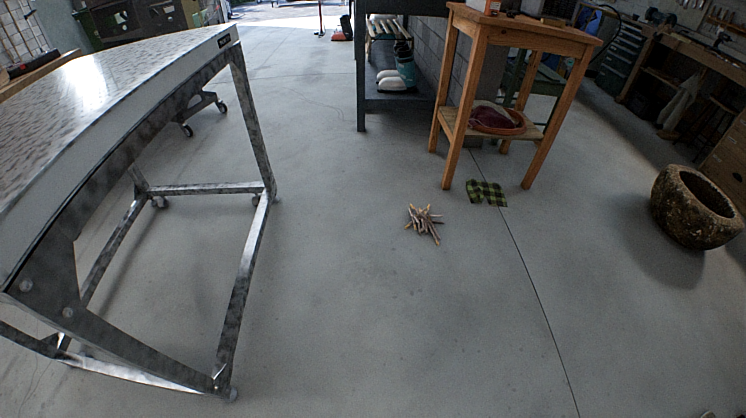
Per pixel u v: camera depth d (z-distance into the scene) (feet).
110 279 3.207
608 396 2.229
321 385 2.518
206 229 3.874
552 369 2.519
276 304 3.114
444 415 2.306
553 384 2.409
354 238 3.789
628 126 6.674
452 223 3.974
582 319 2.881
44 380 2.146
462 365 2.634
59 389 2.123
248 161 5.004
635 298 2.999
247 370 2.582
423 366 2.646
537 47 2.755
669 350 2.442
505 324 2.919
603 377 2.378
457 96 4.935
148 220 3.986
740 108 4.613
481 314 3.019
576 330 2.794
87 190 0.992
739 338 2.318
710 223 2.880
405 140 5.457
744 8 3.712
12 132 1.039
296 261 3.528
